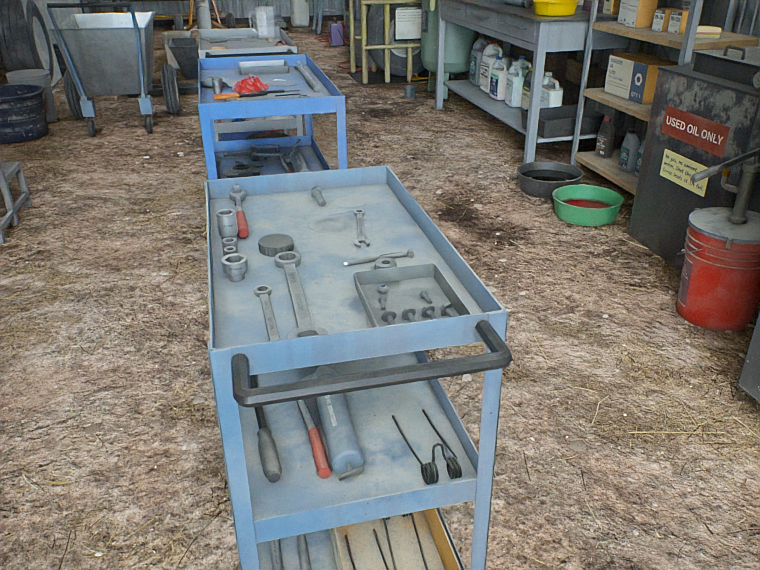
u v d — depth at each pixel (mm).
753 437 1998
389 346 980
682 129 2840
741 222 2419
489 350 1024
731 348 2417
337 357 967
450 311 1057
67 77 5211
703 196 2762
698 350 2407
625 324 2568
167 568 1604
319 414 1378
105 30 4623
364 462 1253
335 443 1223
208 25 7377
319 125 5263
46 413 2124
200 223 3500
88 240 3315
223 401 951
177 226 3466
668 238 3013
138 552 1646
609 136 3901
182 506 1774
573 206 3375
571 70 4764
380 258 1226
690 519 1724
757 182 2591
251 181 1567
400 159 4460
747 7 3429
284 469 1239
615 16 3804
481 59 5356
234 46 3515
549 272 2963
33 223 3513
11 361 2384
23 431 2050
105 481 1858
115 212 3645
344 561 1452
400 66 6837
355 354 972
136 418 2096
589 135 4129
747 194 2379
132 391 2219
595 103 4931
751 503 1772
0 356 2413
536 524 1709
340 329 1045
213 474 1876
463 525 1707
